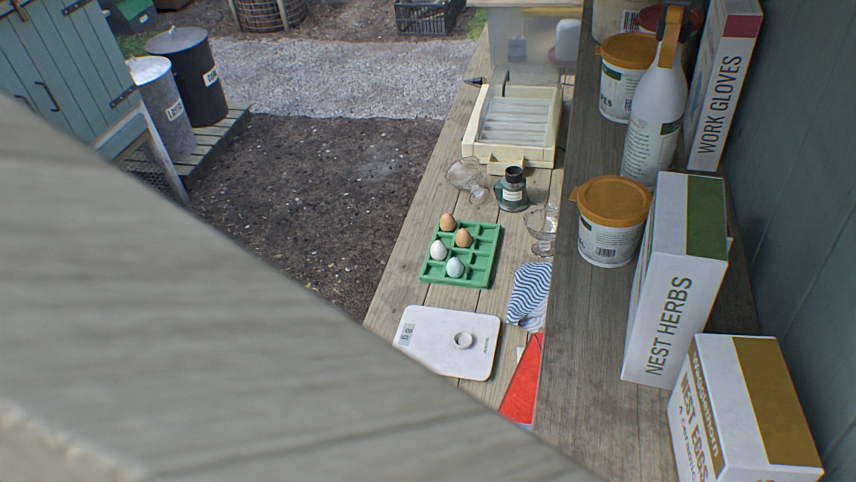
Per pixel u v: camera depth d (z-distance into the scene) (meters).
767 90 0.586
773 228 0.531
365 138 3.475
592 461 0.456
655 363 0.477
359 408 0.081
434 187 1.651
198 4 5.535
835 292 0.396
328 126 3.617
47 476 0.068
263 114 3.807
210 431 0.068
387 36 4.561
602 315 0.562
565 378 0.514
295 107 3.835
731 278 0.582
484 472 0.089
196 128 3.506
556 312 0.570
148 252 0.074
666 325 0.443
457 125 1.885
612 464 0.452
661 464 0.449
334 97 3.889
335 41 4.578
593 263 0.610
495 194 1.551
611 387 0.503
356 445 0.078
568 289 0.591
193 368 0.070
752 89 0.639
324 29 4.782
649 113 0.622
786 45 0.546
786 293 0.484
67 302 0.065
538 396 0.503
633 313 0.481
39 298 0.064
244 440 0.070
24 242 0.066
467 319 1.262
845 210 0.394
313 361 0.081
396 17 4.435
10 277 0.063
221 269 0.079
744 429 0.350
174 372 0.069
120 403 0.063
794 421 0.351
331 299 2.529
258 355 0.076
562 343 0.542
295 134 3.582
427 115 3.608
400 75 4.042
